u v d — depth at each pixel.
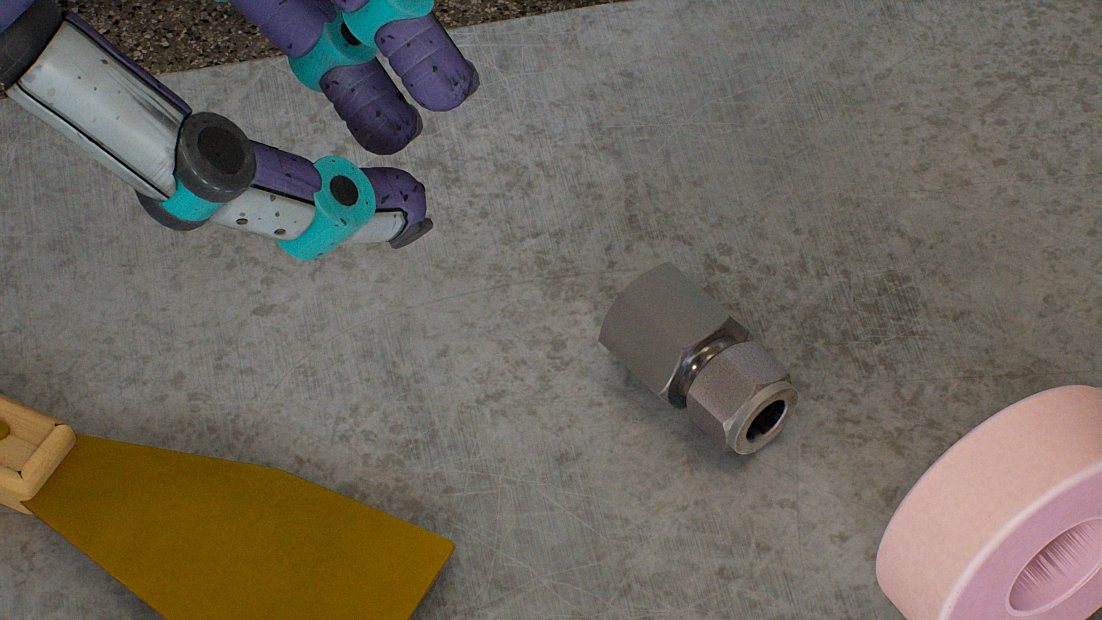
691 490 0.689
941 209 0.744
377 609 0.659
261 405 0.710
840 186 0.751
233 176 0.513
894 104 0.769
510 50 0.787
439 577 0.675
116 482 0.685
